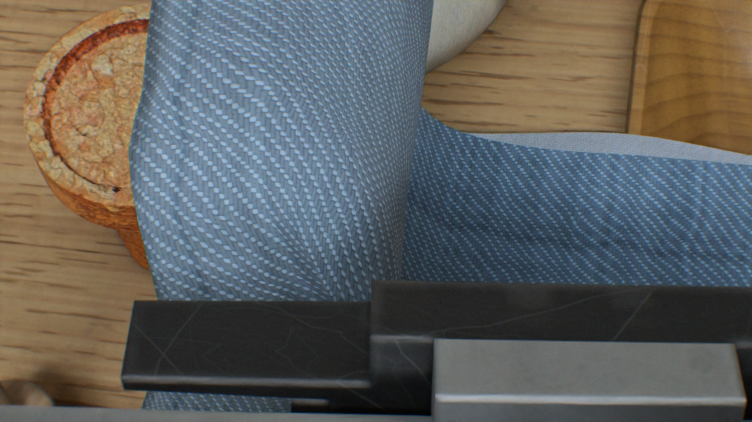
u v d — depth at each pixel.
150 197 0.245
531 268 0.393
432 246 0.391
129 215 0.369
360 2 0.272
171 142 0.246
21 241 0.426
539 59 0.439
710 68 0.425
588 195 0.399
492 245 0.397
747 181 0.393
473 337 0.142
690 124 0.418
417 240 0.389
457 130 0.407
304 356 0.147
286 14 0.260
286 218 0.241
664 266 0.388
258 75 0.250
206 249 0.245
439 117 0.434
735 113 0.425
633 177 0.398
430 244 0.391
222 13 0.257
